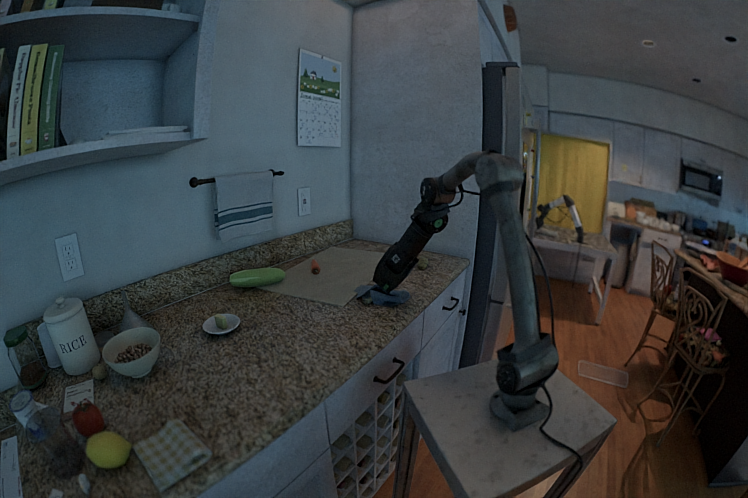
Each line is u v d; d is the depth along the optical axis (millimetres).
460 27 1001
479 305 1346
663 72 1745
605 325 2316
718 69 1007
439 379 607
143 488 244
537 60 2752
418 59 1147
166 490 257
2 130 201
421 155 1274
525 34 2154
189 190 816
